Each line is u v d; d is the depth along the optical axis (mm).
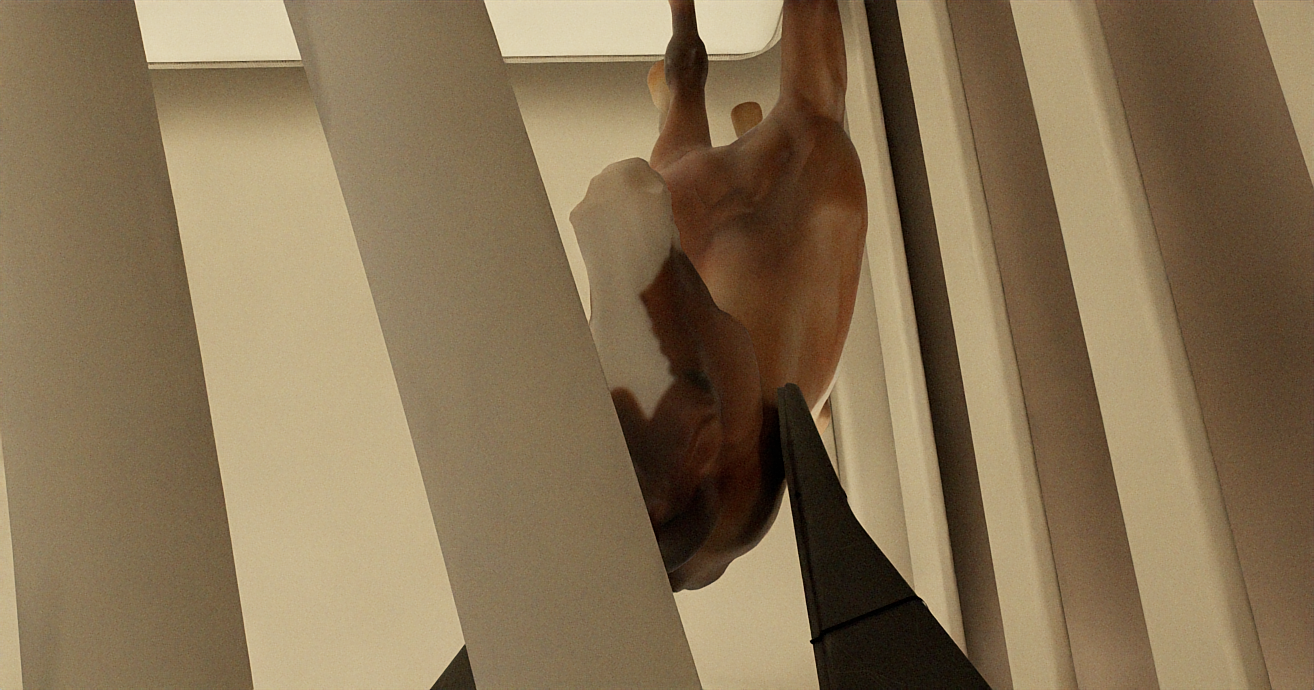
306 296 493
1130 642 324
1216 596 211
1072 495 361
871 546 92
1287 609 248
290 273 496
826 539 94
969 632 470
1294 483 244
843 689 78
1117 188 245
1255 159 254
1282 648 251
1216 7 267
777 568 464
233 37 465
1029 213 388
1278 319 248
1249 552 262
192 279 491
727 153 153
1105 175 249
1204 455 221
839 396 482
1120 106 253
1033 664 303
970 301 344
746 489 105
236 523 452
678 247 105
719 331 104
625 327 97
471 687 87
